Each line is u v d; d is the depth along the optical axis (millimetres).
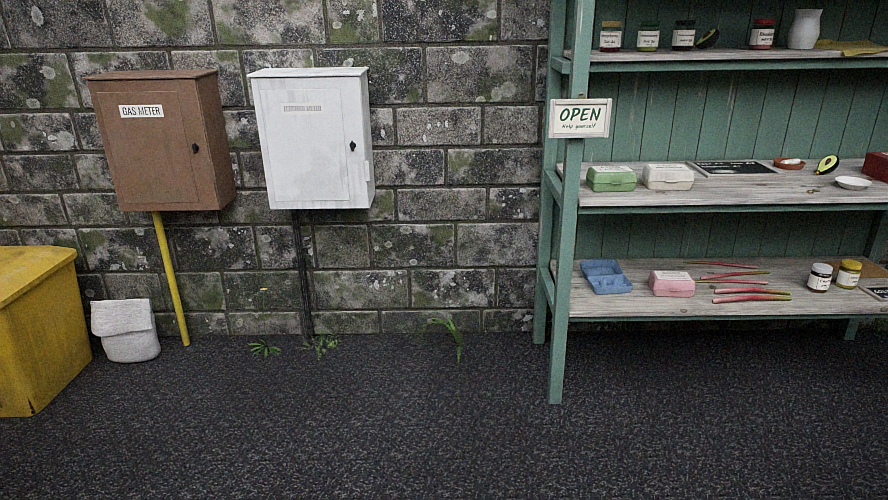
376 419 2173
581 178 2106
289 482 1893
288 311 2677
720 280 2259
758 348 2571
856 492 1819
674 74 2178
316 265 2579
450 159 2368
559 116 1753
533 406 2228
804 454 1973
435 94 2263
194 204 2236
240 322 2695
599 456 1979
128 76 2037
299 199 2224
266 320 2690
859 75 2177
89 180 2412
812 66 1958
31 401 2196
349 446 2043
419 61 2212
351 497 1832
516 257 2550
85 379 2435
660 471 1912
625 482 1871
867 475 1882
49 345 2274
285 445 2052
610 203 1878
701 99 2215
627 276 2329
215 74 2224
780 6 2079
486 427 2123
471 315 2676
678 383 2347
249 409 2238
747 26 2107
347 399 2285
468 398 2279
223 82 2246
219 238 2516
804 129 2261
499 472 1919
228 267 2574
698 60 1951
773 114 2238
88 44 2192
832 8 2081
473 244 2525
